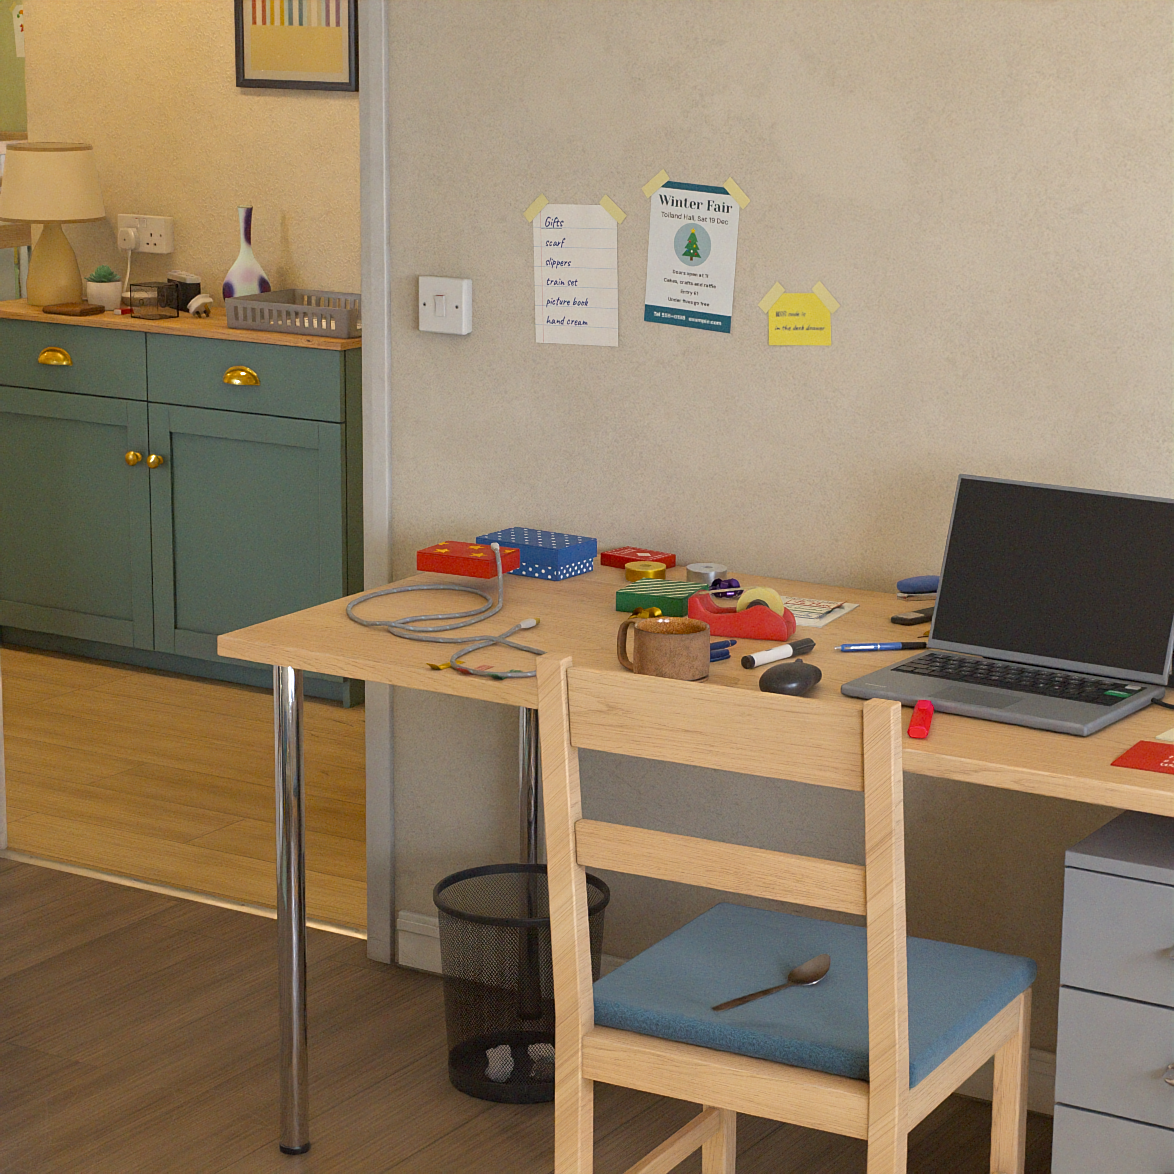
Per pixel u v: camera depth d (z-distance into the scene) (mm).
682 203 4128
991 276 3893
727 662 3633
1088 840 3303
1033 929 4042
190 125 6614
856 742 2915
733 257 4098
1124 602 3506
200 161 6618
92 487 6525
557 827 3123
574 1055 3202
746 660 3598
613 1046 3179
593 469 4294
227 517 6328
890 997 2979
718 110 4070
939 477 3990
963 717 3377
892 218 3956
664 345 4188
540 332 4298
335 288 6478
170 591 6446
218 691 6393
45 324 6499
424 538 4486
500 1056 4198
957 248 3912
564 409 4302
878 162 3952
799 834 4219
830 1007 3204
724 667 3607
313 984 4568
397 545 4516
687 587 3938
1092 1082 3299
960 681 3481
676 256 4149
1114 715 3345
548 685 3071
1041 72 3802
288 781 3802
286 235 6524
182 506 6392
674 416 4201
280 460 6219
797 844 4224
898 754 2902
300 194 6482
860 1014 3183
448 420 4419
